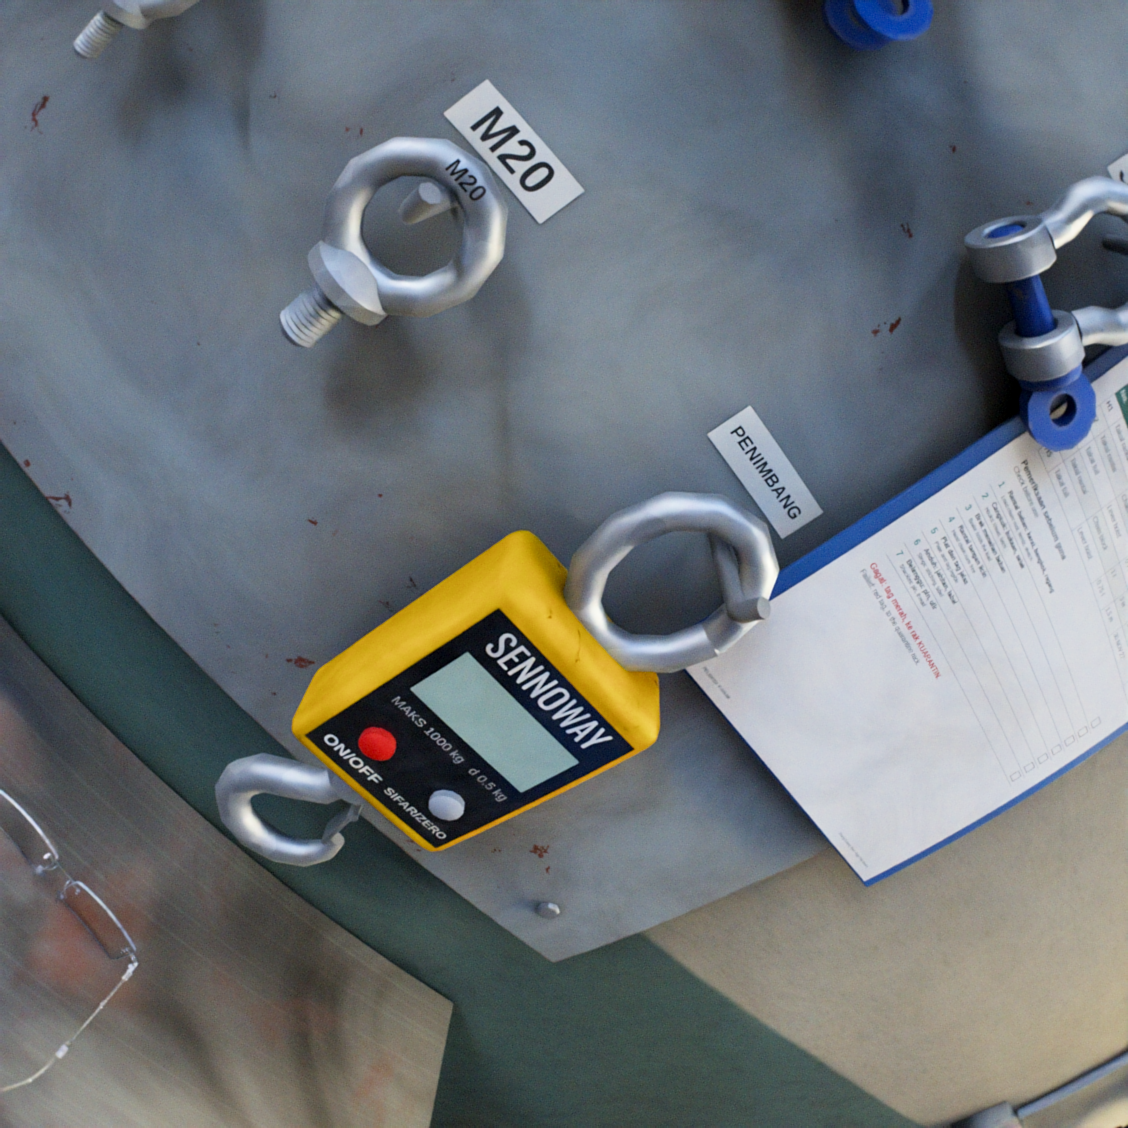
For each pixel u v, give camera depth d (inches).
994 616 14.18
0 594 18.41
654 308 12.84
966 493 13.13
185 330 13.56
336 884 22.01
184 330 13.56
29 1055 12.11
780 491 14.07
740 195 11.85
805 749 15.87
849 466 13.76
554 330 13.16
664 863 18.64
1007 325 11.88
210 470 14.83
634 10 10.57
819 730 15.63
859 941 21.71
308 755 17.97
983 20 9.76
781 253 12.21
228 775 16.04
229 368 13.86
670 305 12.80
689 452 13.93
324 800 15.93
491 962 23.18
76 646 18.86
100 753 19.23
